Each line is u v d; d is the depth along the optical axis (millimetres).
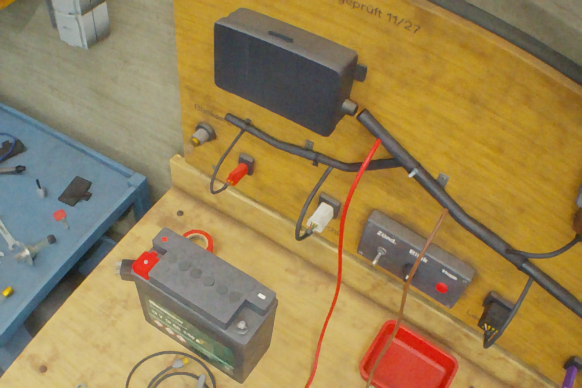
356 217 743
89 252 1369
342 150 659
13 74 1074
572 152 445
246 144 761
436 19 434
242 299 696
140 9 711
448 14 430
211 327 710
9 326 886
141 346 846
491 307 670
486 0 397
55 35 874
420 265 700
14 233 987
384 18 470
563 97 407
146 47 775
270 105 600
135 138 1004
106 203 1018
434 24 440
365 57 524
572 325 616
